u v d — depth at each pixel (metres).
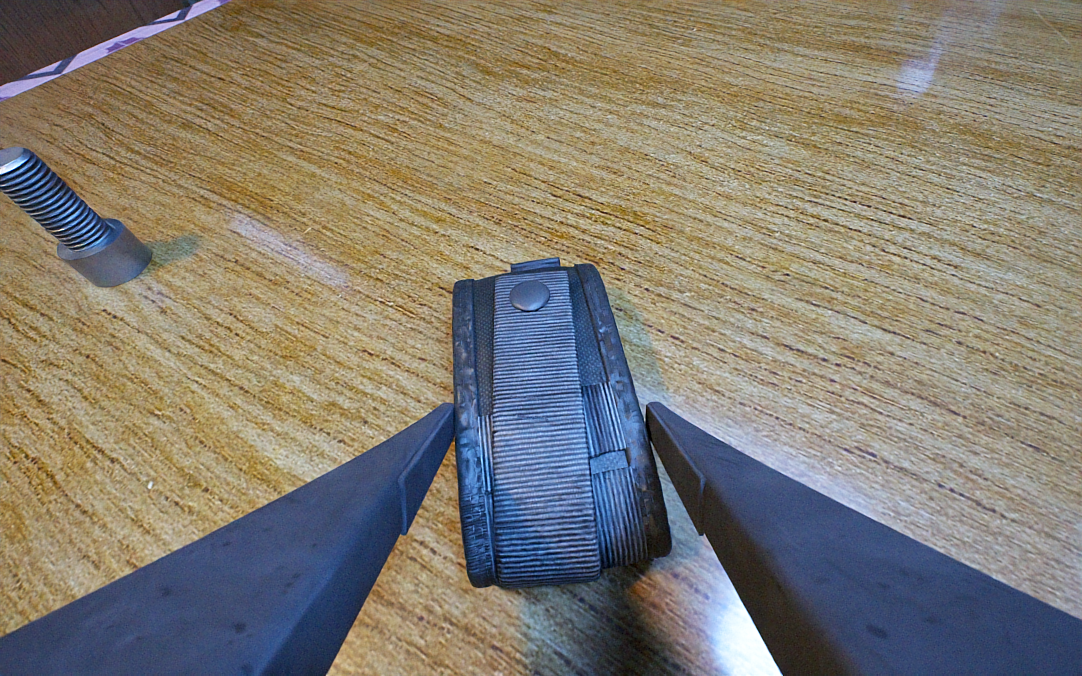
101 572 0.160
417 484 0.112
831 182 0.253
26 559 0.164
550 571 0.129
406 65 0.372
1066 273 0.206
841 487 0.159
